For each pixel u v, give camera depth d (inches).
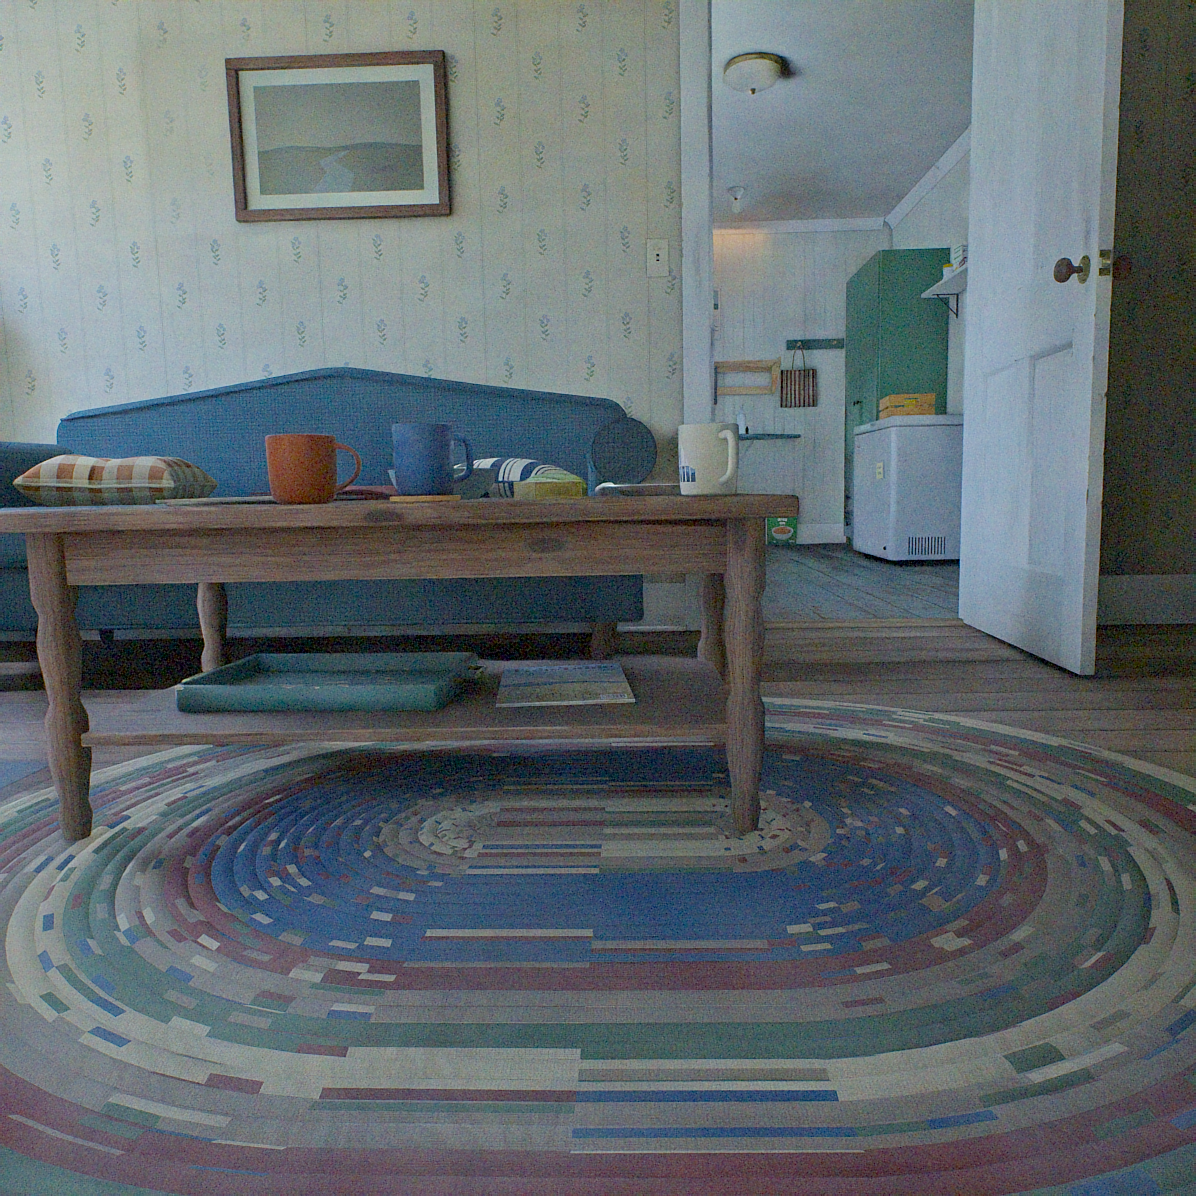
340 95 112.50
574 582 85.58
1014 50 98.96
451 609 86.30
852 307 260.56
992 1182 23.70
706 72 110.50
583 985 33.66
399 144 112.95
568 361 115.89
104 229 115.91
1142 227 111.57
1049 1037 30.07
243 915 39.84
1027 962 34.56
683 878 42.67
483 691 56.71
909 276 232.47
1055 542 89.96
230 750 65.73
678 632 117.68
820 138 215.99
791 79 184.39
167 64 113.23
